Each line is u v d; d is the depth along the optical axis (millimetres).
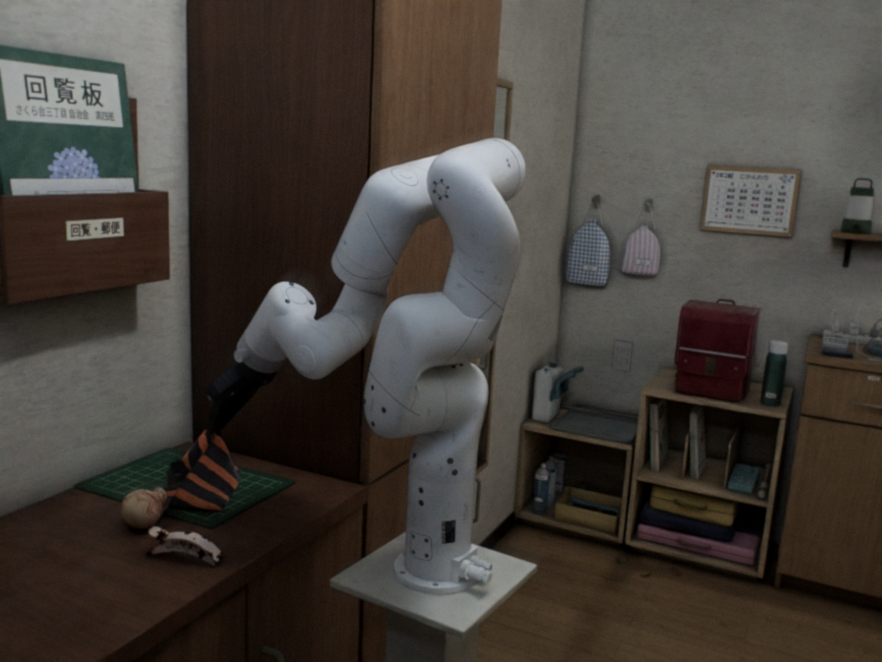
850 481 2938
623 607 2945
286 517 1323
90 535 1230
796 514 3038
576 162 3610
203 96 1492
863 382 2866
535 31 3006
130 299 1454
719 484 3242
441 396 1080
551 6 3117
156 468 1484
